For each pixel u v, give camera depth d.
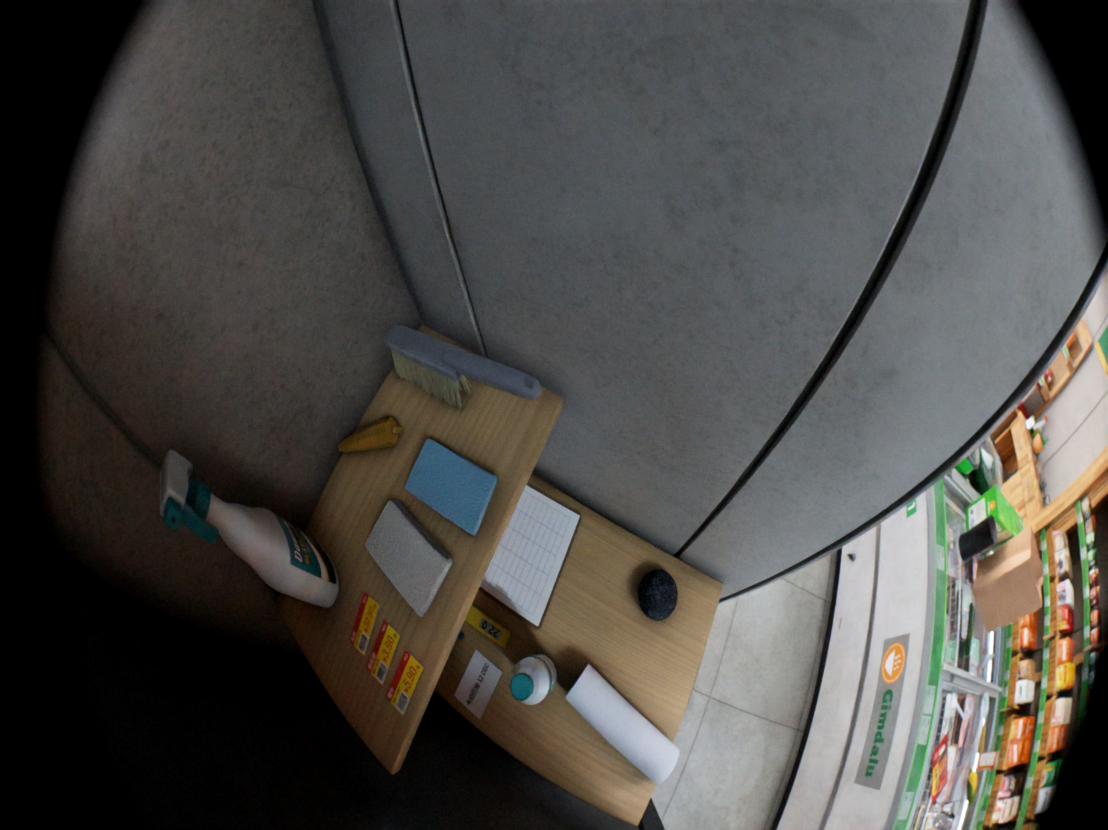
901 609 0.762
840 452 0.251
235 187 0.150
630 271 0.260
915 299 0.125
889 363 0.166
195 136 0.078
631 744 0.454
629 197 0.212
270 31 0.098
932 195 0.081
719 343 0.261
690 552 0.625
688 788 1.073
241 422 0.238
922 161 0.076
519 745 0.511
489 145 0.228
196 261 0.132
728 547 0.521
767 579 0.537
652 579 0.609
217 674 0.135
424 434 0.422
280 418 0.297
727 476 0.385
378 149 0.273
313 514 0.374
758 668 1.276
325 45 0.176
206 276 0.150
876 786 0.479
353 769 0.225
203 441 0.185
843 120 0.098
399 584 0.318
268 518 0.249
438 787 0.313
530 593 0.633
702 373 0.295
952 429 0.144
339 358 0.372
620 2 0.116
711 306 0.240
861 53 0.067
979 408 0.113
